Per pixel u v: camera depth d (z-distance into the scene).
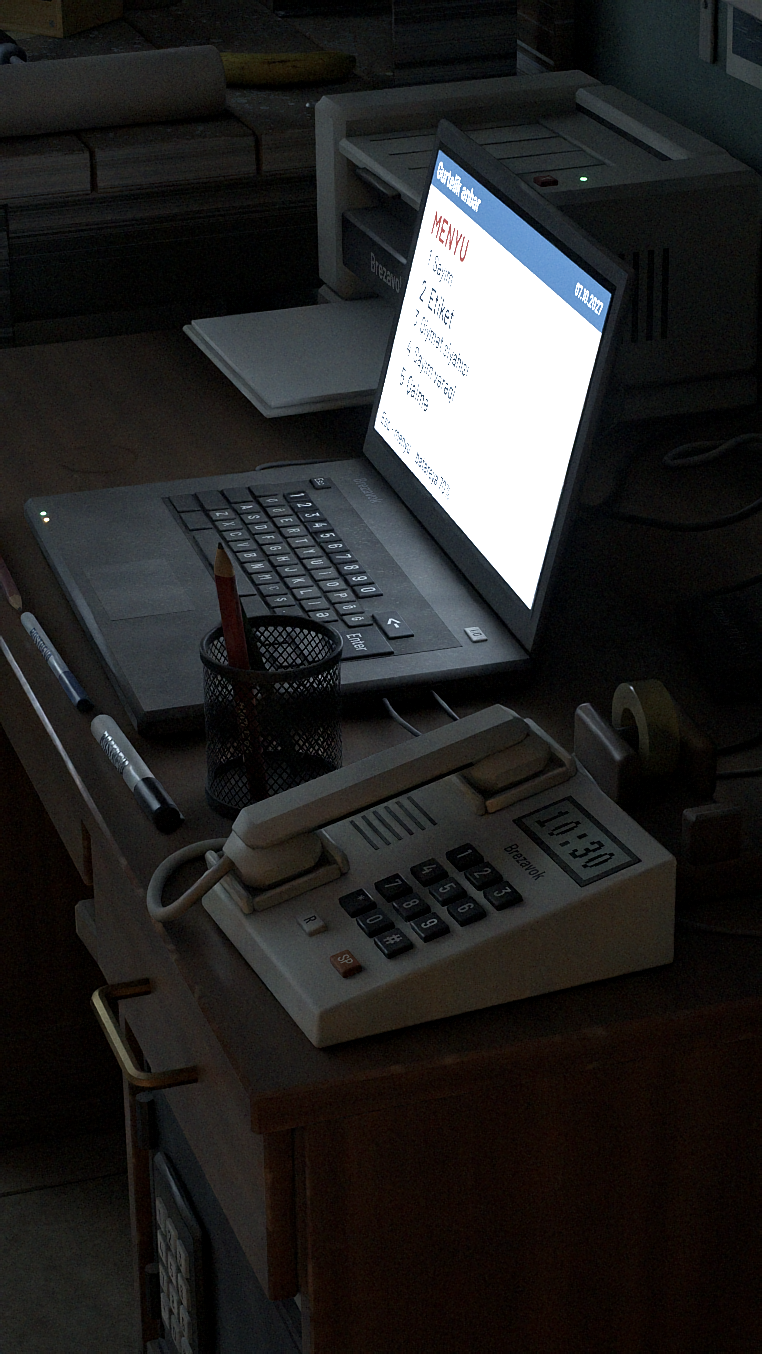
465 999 1.584
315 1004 1.559
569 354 1.916
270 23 3.019
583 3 2.740
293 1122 1.542
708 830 1.677
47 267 2.737
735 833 1.683
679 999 1.606
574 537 2.171
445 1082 1.562
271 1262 1.610
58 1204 2.752
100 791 1.828
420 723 1.905
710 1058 1.624
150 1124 1.959
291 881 1.660
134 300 2.776
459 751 1.672
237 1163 1.644
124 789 1.830
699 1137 1.643
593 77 2.743
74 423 2.390
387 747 1.876
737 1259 1.685
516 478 1.977
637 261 2.299
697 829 1.674
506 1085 1.578
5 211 2.666
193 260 2.778
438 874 1.630
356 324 2.485
